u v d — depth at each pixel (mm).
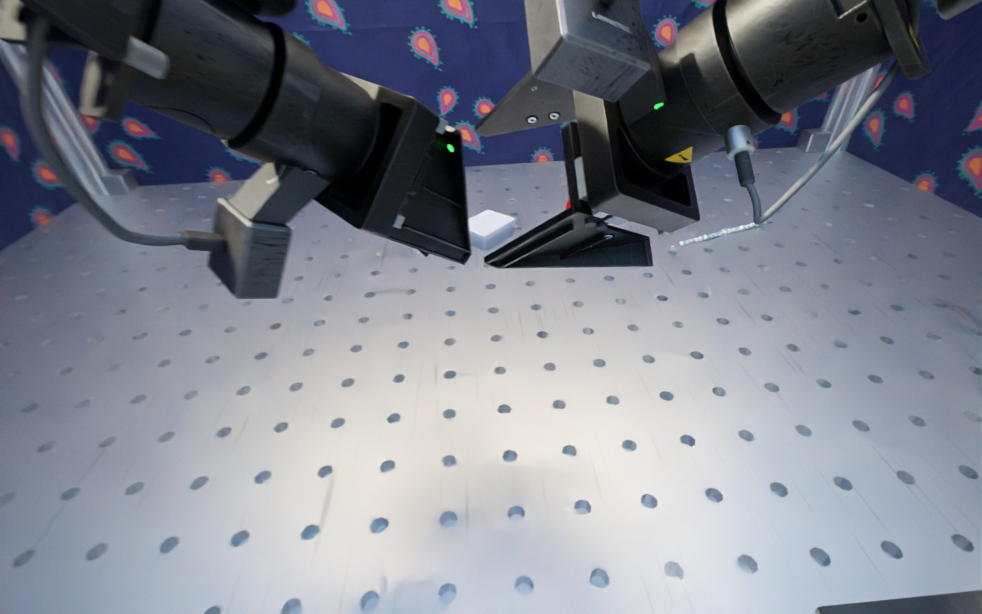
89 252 690
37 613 302
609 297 557
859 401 419
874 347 474
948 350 467
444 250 317
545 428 406
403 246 673
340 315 546
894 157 816
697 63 198
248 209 238
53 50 753
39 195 770
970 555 311
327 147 232
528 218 732
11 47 714
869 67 181
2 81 722
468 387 448
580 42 165
